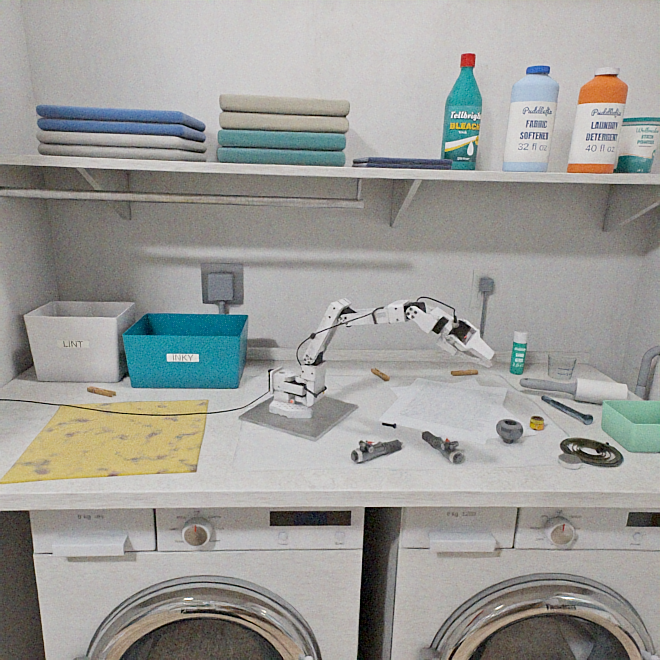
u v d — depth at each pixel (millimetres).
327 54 1384
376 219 1505
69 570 1011
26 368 1352
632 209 1410
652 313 1530
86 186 1444
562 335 1629
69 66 1364
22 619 1369
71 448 975
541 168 1214
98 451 967
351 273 1544
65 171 1431
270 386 1135
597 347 1646
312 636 1092
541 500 896
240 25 1357
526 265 1563
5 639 1294
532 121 1182
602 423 1111
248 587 1053
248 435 1040
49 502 852
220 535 1003
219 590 1009
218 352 1228
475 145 1351
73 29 1343
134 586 1029
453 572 1056
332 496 875
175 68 1376
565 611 1036
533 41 1400
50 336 1234
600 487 908
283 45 1373
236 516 993
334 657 1099
